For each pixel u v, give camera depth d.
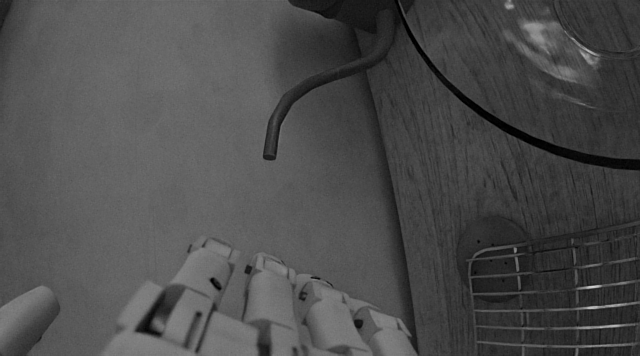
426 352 0.269
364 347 0.071
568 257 0.156
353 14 0.251
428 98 0.252
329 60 0.328
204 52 0.256
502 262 0.196
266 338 0.062
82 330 0.165
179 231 0.219
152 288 0.051
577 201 0.150
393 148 0.296
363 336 0.093
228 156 0.251
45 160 0.173
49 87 0.180
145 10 0.233
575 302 0.138
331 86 0.321
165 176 0.222
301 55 0.310
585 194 0.145
